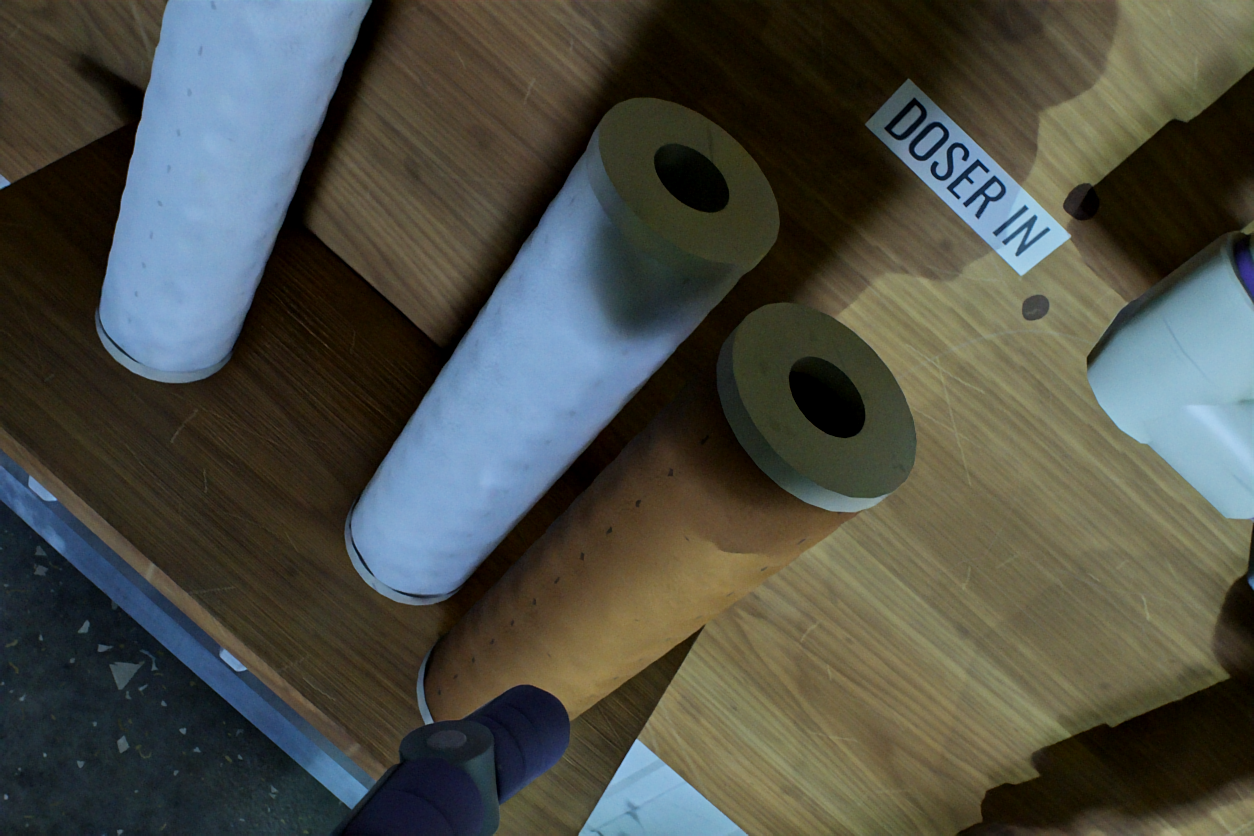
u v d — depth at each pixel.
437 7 0.462
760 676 0.611
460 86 0.480
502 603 0.412
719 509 0.314
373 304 0.573
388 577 0.483
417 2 0.465
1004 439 0.451
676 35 0.419
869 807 0.631
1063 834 0.568
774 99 0.415
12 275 0.482
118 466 0.463
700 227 0.322
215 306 0.458
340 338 0.552
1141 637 0.474
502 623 0.411
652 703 0.533
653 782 0.791
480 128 0.488
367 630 0.481
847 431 0.321
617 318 0.339
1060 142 0.374
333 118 0.525
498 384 0.379
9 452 0.456
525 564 0.403
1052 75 0.363
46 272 0.491
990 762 0.563
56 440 0.455
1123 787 0.529
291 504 0.493
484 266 0.534
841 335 0.329
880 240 0.427
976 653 0.525
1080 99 0.363
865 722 0.591
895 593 0.528
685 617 0.355
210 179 0.397
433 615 0.500
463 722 0.233
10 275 0.482
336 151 0.537
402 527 0.456
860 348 0.330
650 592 0.348
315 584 0.480
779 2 0.393
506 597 0.410
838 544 0.527
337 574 0.487
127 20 0.553
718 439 0.303
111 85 0.587
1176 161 0.359
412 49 0.480
